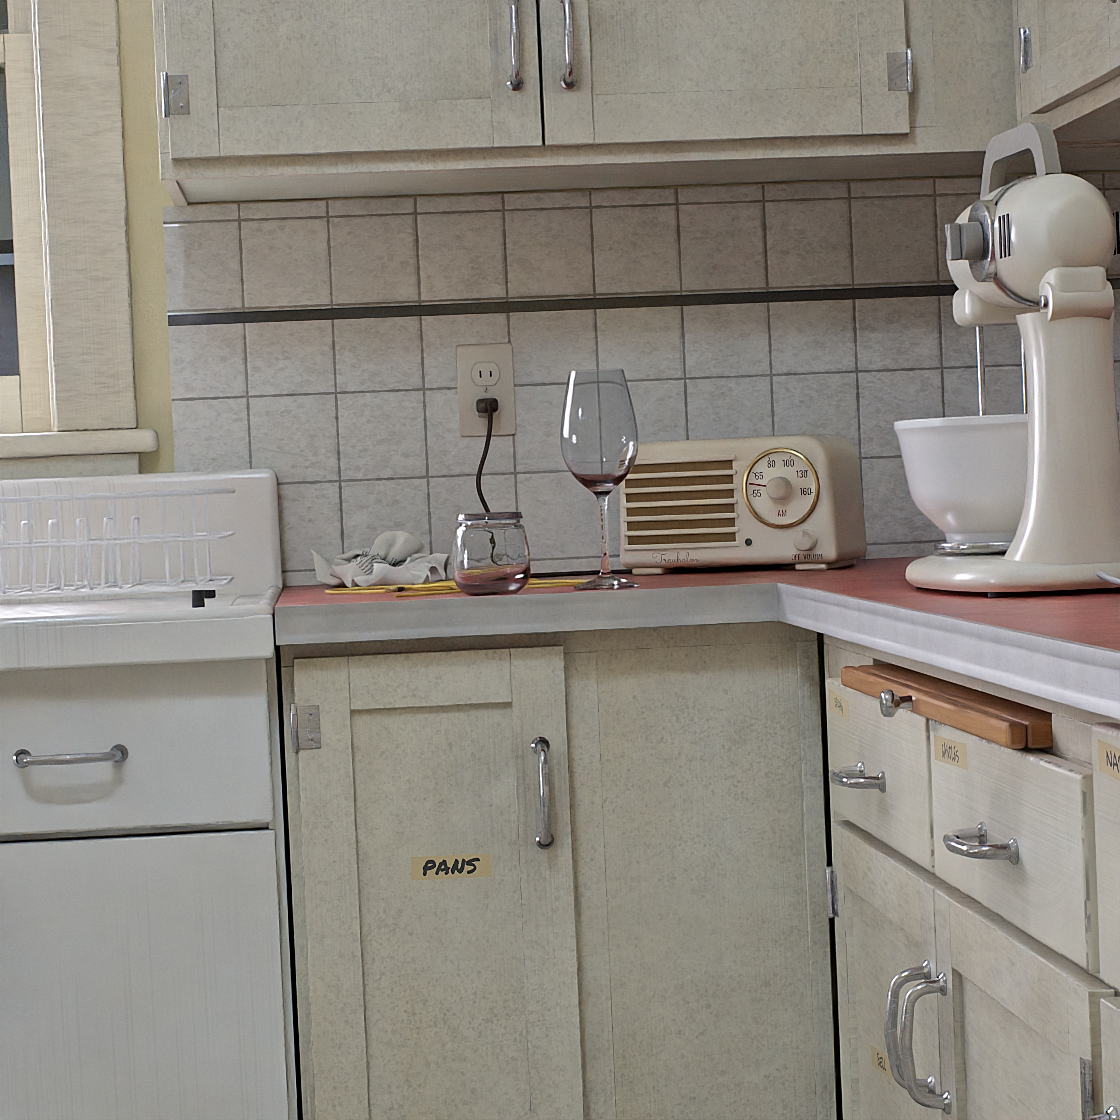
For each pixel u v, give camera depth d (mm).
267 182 3233
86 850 2809
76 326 3391
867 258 3483
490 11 3126
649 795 2877
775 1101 2896
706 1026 2888
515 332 3449
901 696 2261
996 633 1902
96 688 2806
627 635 2870
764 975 2891
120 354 3396
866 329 3486
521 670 2841
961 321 2546
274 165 3130
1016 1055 2040
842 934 2696
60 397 3391
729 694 2881
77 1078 2814
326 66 3120
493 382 3441
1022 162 3374
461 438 3447
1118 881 1720
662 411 3467
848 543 3197
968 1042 2199
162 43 3116
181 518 3225
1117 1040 1738
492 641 2858
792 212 3474
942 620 2070
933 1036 2292
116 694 2808
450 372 3444
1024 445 2455
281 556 3426
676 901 2882
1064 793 1840
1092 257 2330
